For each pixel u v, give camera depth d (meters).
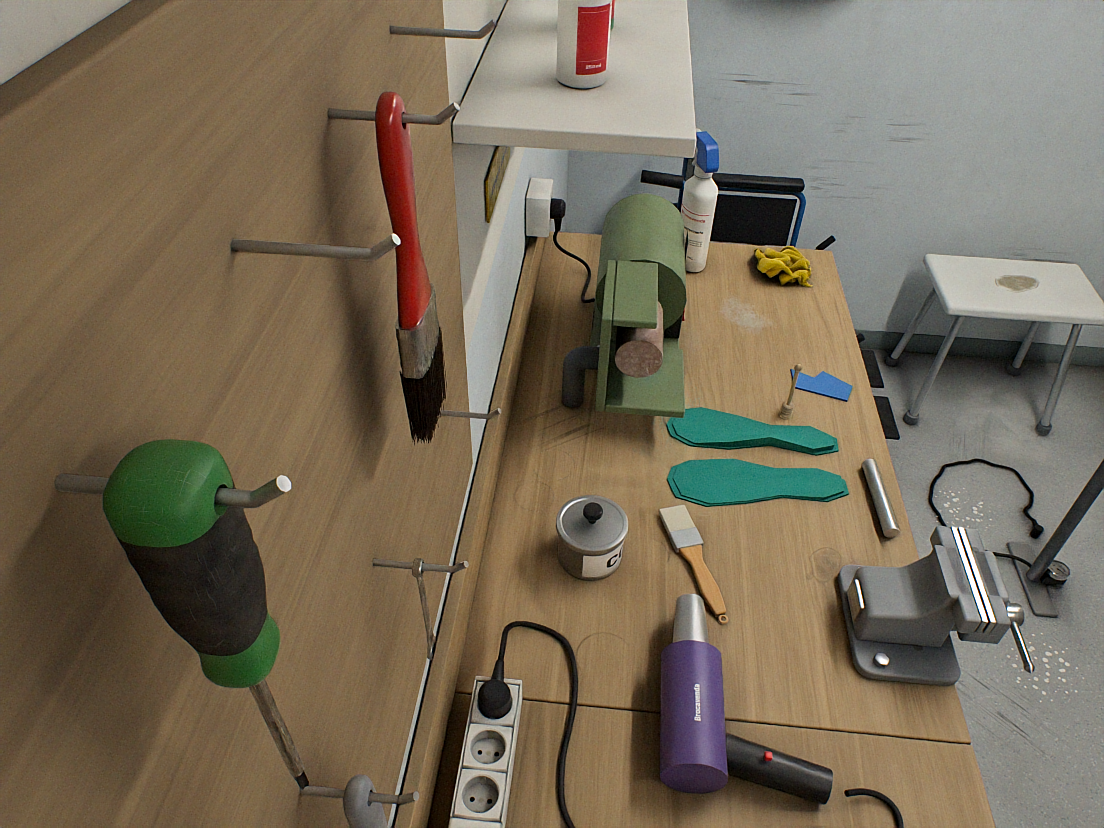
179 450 0.231
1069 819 1.793
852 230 2.703
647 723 0.986
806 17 2.284
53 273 0.226
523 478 1.274
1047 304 2.443
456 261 0.804
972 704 1.987
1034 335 2.781
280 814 0.438
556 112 0.826
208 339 0.317
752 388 1.444
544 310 1.601
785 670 1.042
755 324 1.583
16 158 0.209
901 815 0.909
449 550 0.898
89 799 0.263
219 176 0.315
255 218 0.349
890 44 2.310
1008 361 2.973
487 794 0.894
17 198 0.210
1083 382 2.896
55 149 0.223
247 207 0.341
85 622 0.253
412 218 0.459
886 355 2.982
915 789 0.935
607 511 1.132
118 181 0.252
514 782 0.931
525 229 1.557
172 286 0.288
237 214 0.333
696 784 0.910
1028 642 2.117
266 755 0.412
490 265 1.150
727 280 1.693
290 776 0.449
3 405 0.211
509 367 1.314
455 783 0.928
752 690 1.021
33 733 0.233
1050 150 2.467
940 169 2.538
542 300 1.625
